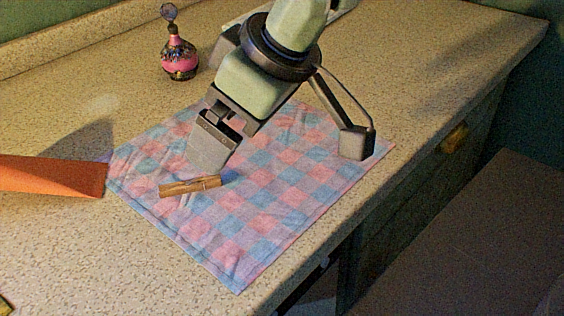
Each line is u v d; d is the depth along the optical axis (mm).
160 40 801
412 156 537
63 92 679
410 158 535
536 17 811
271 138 570
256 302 394
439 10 845
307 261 431
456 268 486
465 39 752
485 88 655
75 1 759
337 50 744
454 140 720
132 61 745
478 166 1069
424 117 591
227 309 390
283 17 317
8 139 594
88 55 768
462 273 481
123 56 760
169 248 444
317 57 358
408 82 658
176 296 403
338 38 777
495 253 499
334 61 716
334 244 466
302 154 543
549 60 834
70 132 600
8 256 446
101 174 527
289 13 313
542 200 556
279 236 448
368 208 498
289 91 360
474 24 793
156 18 871
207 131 360
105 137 588
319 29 323
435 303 456
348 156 348
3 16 689
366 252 687
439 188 868
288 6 311
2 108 652
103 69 728
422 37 765
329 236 449
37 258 442
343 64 707
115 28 816
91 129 603
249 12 843
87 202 498
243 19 820
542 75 857
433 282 474
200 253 437
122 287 412
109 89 680
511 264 487
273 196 491
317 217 465
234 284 408
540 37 784
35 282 421
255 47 328
